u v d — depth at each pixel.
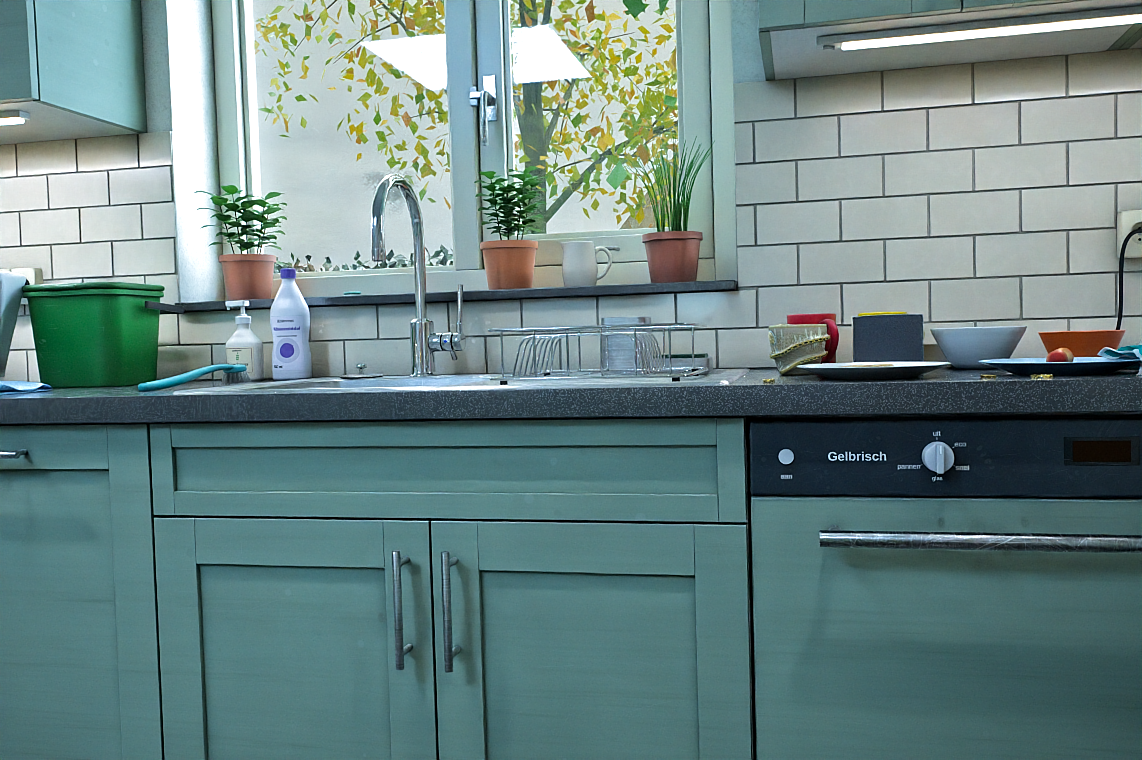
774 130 1.867
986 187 1.790
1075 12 1.513
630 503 1.359
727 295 1.902
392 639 1.447
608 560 1.370
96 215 2.198
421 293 1.919
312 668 1.487
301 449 1.474
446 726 1.435
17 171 2.242
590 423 1.366
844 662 1.311
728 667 1.340
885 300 1.838
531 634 1.408
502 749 1.426
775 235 1.876
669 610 1.363
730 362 1.907
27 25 1.842
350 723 1.478
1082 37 1.653
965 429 1.260
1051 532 1.247
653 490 1.359
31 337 2.250
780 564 1.323
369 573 1.459
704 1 2.076
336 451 1.461
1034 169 1.772
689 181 2.101
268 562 1.486
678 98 2.115
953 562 1.275
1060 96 1.757
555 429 1.378
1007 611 1.263
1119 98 1.736
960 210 1.802
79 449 1.549
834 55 1.713
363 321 2.070
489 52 2.184
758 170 1.877
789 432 1.308
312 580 1.480
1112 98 1.739
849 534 1.245
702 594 1.343
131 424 1.527
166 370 2.178
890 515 1.289
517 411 1.368
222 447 1.503
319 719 1.489
